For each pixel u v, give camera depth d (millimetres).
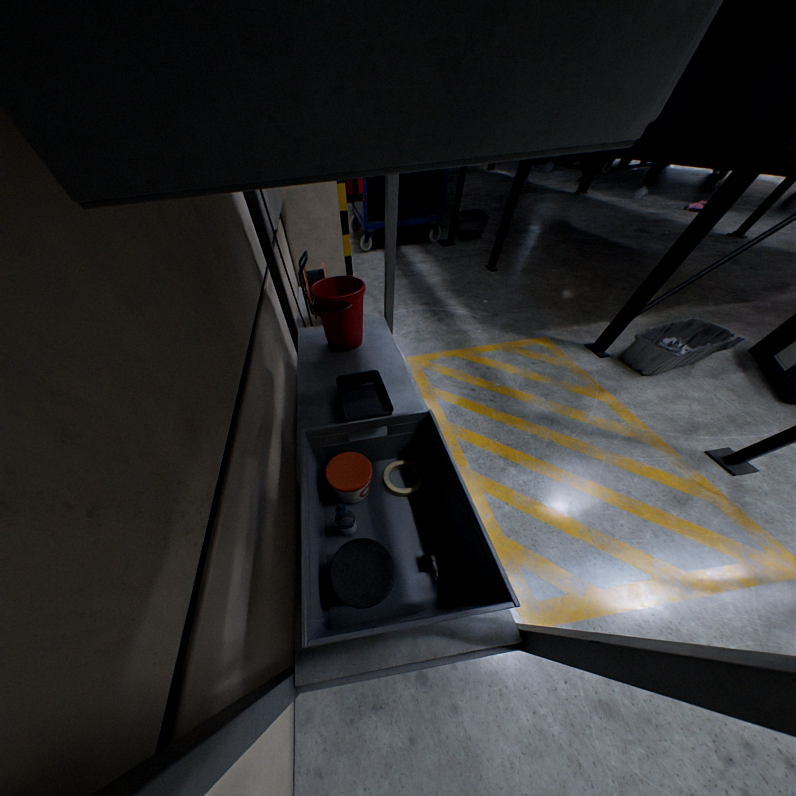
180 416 338
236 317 591
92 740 183
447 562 471
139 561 244
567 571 676
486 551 340
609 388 1077
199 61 132
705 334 1131
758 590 625
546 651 354
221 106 144
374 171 177
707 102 2729
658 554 687
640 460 862
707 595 626
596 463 865
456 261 2052
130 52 127
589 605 628
